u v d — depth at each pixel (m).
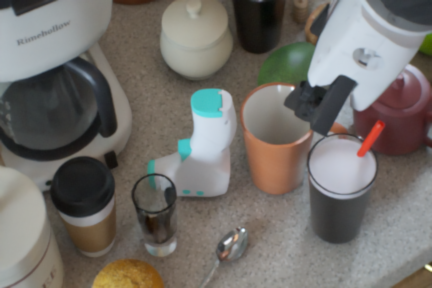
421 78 1.069
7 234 0.900
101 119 1.015
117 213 1.059
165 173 1.032
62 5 0.890
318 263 1.012
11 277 0.894
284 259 1.017
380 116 1.046
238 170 1.085
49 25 0.898
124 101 1.109
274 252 1.022
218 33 1.109
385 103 1.048
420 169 1.075
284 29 1.204
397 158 1.085
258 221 1.045
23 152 1.069
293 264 1.013
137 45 1.199
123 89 1.159
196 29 1.107
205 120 0.946
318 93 0.687
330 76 0.640
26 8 0.850
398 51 0.590
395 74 0.613
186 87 1.157
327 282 0.999
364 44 0.597
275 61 1.088
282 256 1.019
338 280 1.000
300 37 1.195
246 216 1.050
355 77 0.628
